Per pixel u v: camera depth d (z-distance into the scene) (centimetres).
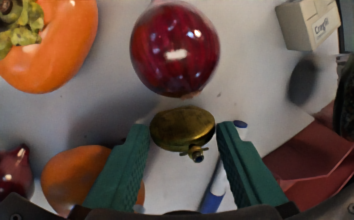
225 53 14.9
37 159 9.8
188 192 13.2
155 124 10.7
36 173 9.4
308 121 17.7
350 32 114.7
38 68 6.2
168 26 8.3
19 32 5.6
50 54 6.5
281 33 16.8
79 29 7.7
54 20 6.7
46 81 6.6
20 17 5.8
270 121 15.9
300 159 12.8
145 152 8.6
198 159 7.5
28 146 9.7
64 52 7.1
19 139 9.5
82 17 7.9
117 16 12.8
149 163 12.6
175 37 8.0
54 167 7.1
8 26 5.6
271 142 15.9
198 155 7.6
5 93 9.7
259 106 15.6
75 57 7.9
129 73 12.8
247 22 15.7
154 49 8.0
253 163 6.0
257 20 16.0
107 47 12.5
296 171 11.5
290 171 11.9
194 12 9.3
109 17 12.7
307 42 13.8
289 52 16.9
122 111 12.4
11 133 9.3
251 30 15.8
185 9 9.2
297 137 16.3
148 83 8.7
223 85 14.7
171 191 12.8
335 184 11.9
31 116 10.3
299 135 16.4
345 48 121.1
